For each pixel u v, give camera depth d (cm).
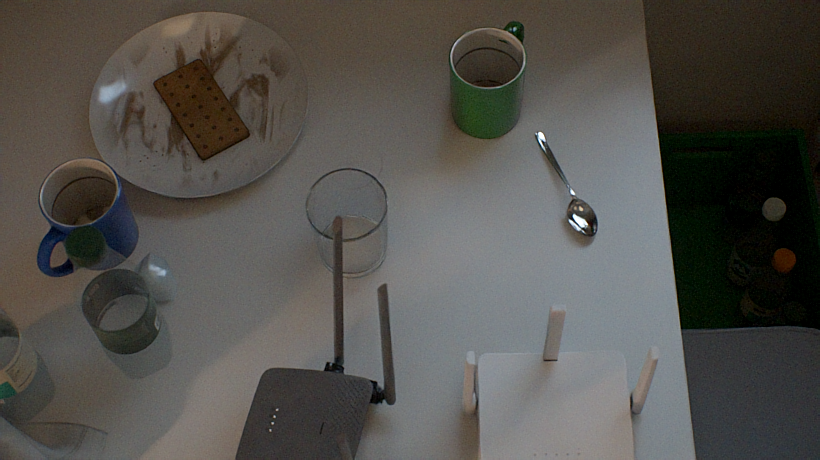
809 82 186.2
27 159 132.8
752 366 146.8
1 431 111.8
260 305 123.5
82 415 118.6
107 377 120.4
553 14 139.6
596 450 112.7
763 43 177.9
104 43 139.9
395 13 140.5
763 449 143.3
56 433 117.5
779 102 190.8
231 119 133.0
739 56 180.6
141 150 131.8
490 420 113.7
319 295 123.8
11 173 132.0
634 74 135.2
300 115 131.8
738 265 195.5
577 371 115.8
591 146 131.0
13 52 139.8
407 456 115.4
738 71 183.8
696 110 192.7
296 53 138.3
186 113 133.6
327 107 134.6
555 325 109.8
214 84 135.3
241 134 132.0
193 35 138.2
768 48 178.9
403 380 119.1
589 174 129.4
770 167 186.8
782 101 190.6
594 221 125.9
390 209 128.2
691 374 146.6
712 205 209.1
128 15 141.7
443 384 118.7
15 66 138.8
